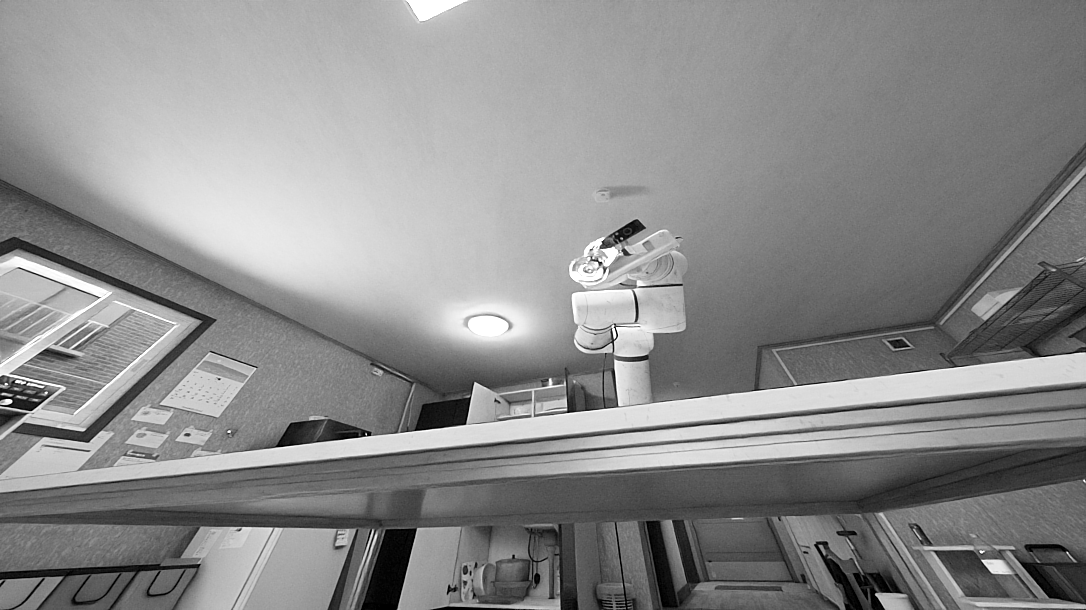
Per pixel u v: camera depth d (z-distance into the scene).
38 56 1.307
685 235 2.143
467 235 2.111
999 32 1.296
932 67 1.390
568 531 2.205
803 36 1.296
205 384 2.220
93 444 1.740
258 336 2.610
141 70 1.351
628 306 0.761
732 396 0.307
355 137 1.589
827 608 2.772
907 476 0.620
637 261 0.617
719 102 1.488
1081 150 1.695
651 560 2.651
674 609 2.853
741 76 1.405
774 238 2.178
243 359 2.469
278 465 0.432
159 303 2.149
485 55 1.329
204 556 1.764
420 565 2.239
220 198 1.855
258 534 1.775
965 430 0.245
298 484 0.405
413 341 3.218
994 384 0.251
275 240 2.119
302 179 1.767
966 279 2.556
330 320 2.890
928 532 2.150
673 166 1.742
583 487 0.673
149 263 2.175
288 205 1.901
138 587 1.495
